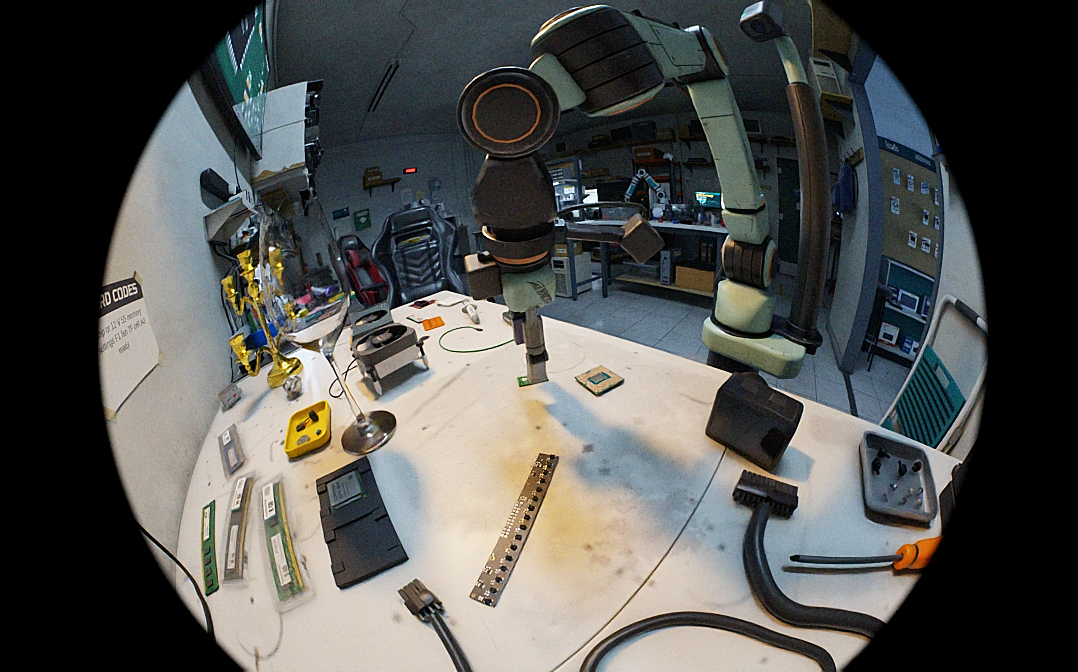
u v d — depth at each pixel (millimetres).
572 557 129
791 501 108
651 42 75
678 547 120
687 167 3941
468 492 179
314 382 344
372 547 127
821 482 115
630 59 68
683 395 248
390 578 110
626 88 80
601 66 72
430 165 4182
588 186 5696
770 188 2988
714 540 116
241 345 253
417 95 2293
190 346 211
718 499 142
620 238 169
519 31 1359
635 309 2476
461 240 4980
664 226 2001
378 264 1330
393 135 3408
